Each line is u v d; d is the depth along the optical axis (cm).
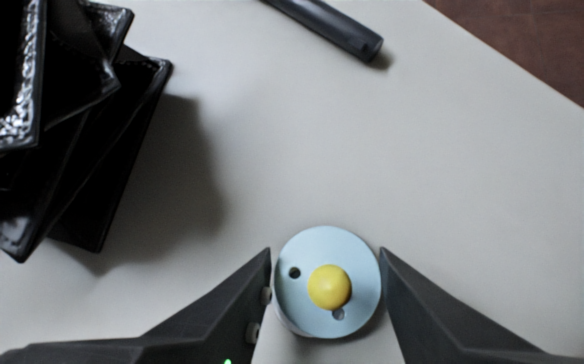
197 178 14.5
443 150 13.8
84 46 10.0
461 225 13.0
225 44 16.1
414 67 14.9
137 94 13.4
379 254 13.0
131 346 5.1
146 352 5.1
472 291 12.4
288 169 14.3
